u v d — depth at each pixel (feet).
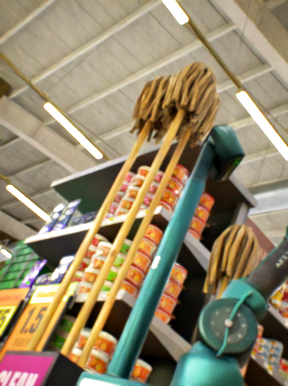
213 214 8.525
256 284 3.822
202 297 7.391
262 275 3.865
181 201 4.428
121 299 6.037
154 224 6.878
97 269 7.076
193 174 4.616
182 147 6.553
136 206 5.068
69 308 6.629
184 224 4.295
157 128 6.369
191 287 7.694
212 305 3.633
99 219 5.434
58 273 7.707
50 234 8.644
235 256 5.967
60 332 6.614
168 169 6.334
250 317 3.578
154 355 7.146
